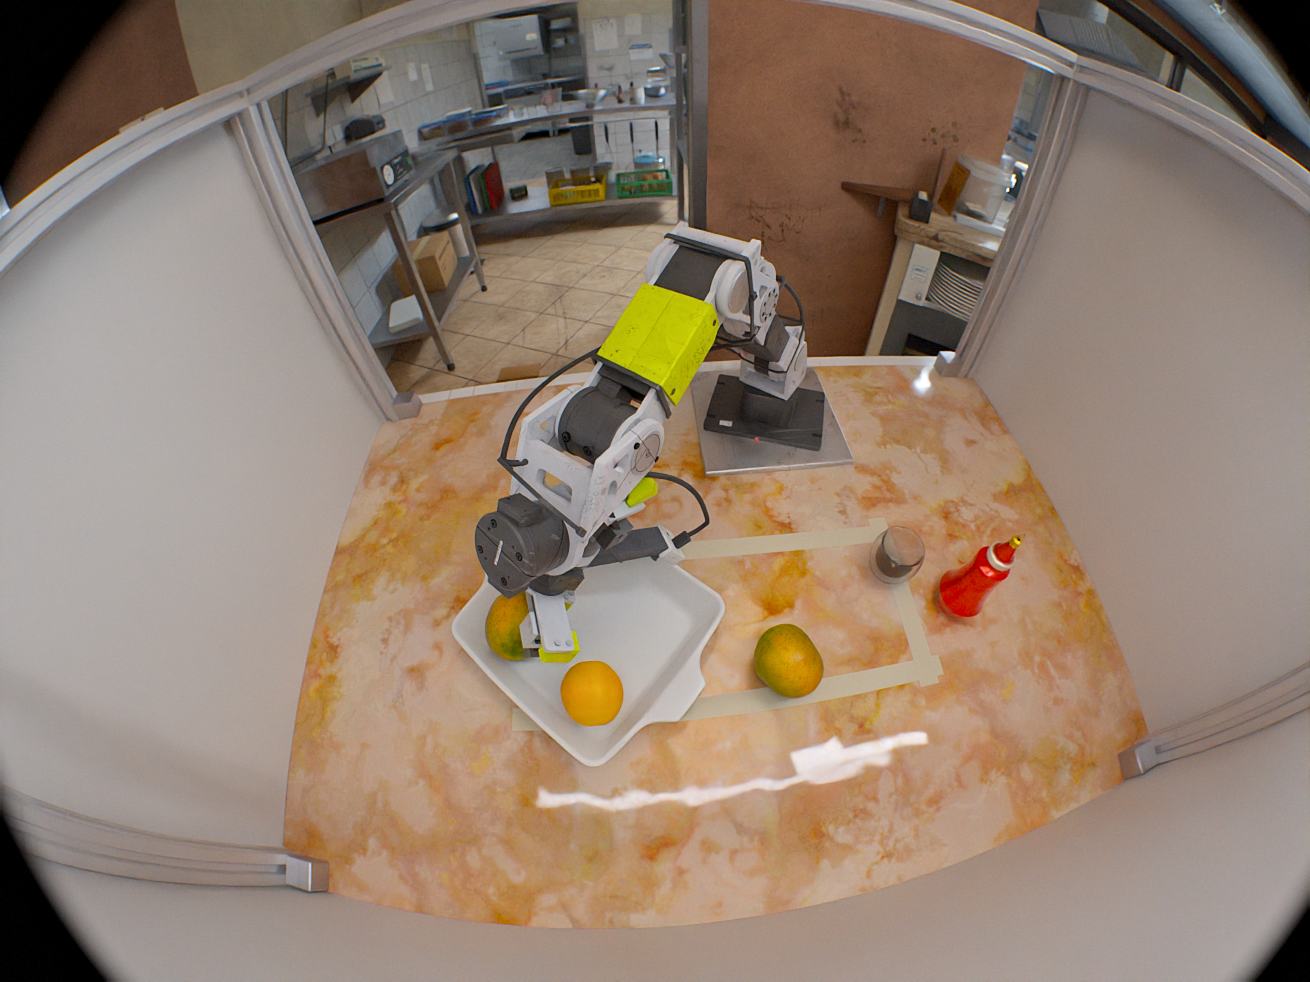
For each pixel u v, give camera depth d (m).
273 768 0.375
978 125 1.000
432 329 1.901
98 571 0.200
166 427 0.292
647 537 0.462
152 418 0.272
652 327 0.339
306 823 0.365
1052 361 0.577
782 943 0.258
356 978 0.150
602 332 2.244
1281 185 0.122
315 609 0.525
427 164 1.717
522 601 0.461
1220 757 0.222
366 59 1.240
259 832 0.315
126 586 0.231
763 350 0.508
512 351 2.182
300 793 0.385
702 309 0.331
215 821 0.261
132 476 0.248
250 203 0.367
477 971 0.207
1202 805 0.166
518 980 0.202
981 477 0.649
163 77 0.443
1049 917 0.156
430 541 0.598
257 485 0.435
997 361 0.713
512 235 3.117
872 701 0.467
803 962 0.214
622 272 2.632
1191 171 0.241
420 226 2.466
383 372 0.692
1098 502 0.516
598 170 3.013
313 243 0.477
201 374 0.338
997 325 0.688
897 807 0.396
